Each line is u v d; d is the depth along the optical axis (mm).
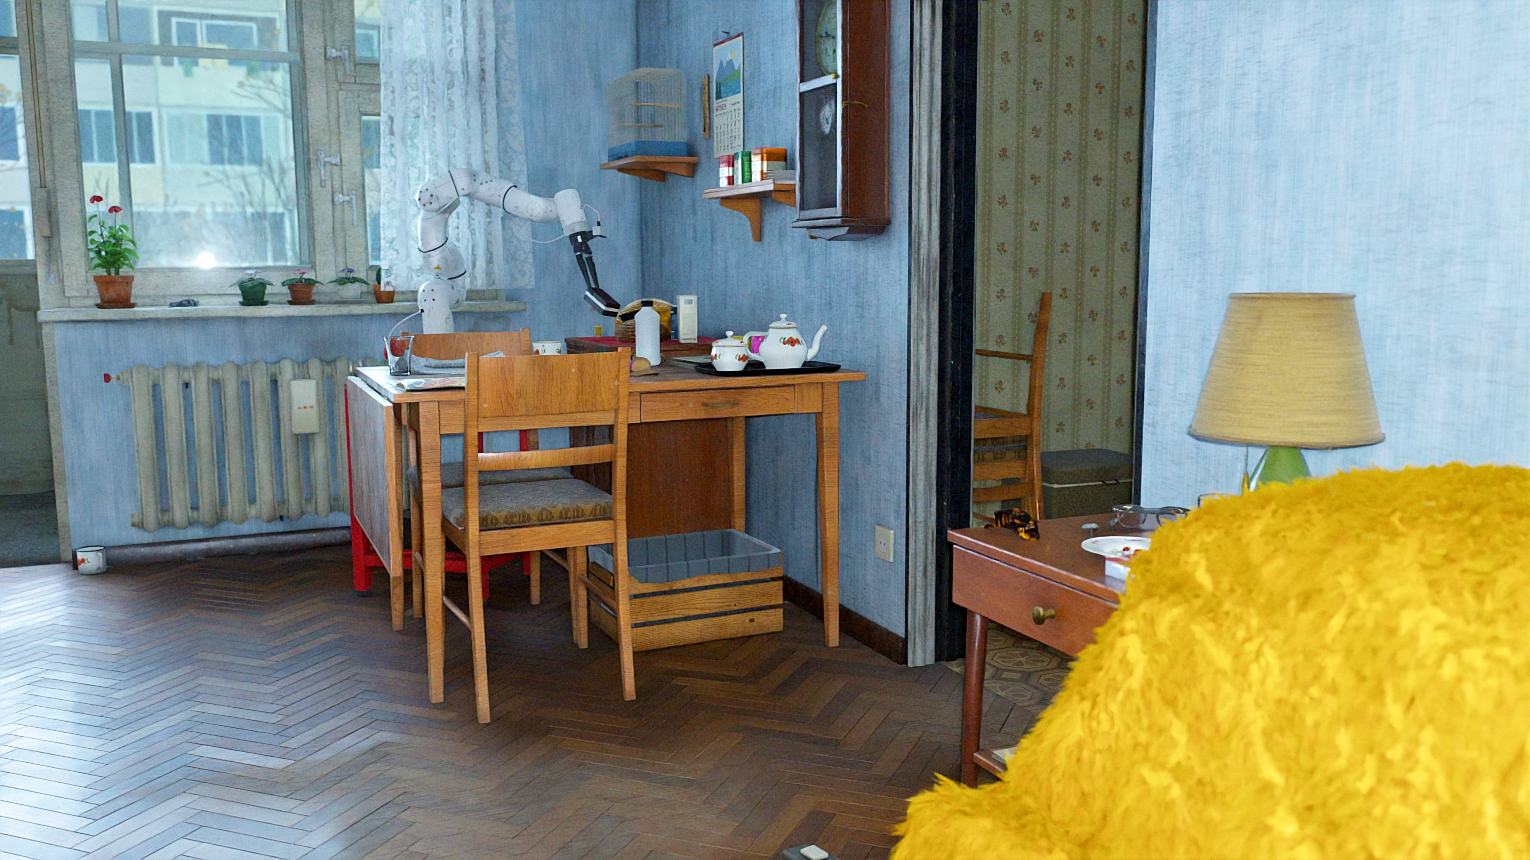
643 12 4854
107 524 4402
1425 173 1805
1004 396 4457
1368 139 1889
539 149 4843
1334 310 1723
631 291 5058
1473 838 1007
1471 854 1011
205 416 4324
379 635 3573
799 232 3706
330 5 4611
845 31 3104
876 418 3343
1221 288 2180
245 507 4426
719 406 3194
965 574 2111
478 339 3756
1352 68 1907
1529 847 968
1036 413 3828
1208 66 2177
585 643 3440
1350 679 1154
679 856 2232
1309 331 1716
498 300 4921
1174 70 2253
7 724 2900
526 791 2512
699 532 3796
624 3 4906
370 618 3744
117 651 3440
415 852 2254
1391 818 1080
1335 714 1143
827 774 2584
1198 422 1825
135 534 4442
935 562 3256
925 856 1433
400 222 4431
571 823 2366
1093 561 1917
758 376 3207
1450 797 1041
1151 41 2301
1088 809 1383
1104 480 4188
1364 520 1278
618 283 5033
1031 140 4373
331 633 3595
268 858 2235
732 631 3510
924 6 3049
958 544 2119
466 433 2811
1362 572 1222
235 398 4357
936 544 3255
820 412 3359
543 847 2270
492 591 4042
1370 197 1892
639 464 4000
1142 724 1324
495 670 3259
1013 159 4354
